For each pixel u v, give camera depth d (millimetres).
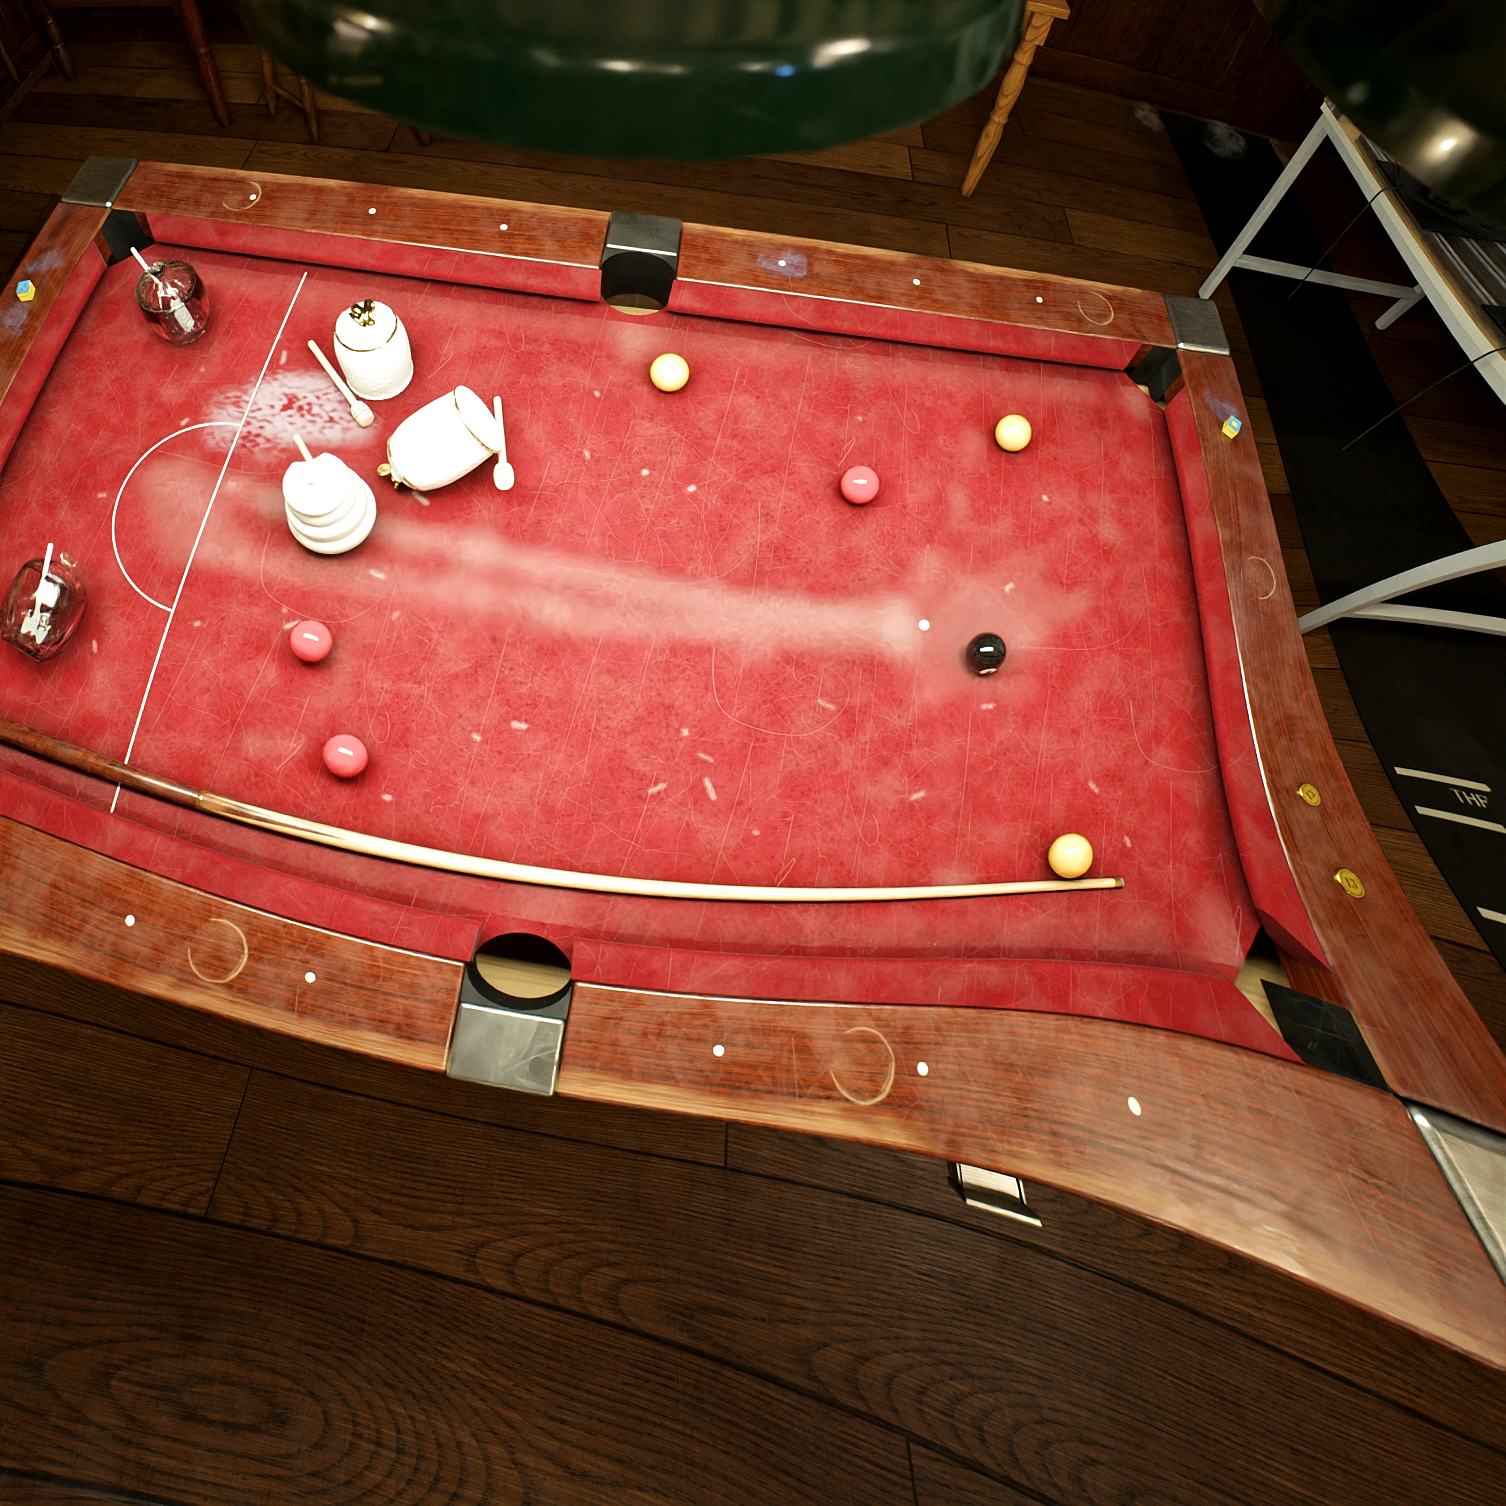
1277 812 736
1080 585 974
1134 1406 975
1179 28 2674
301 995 635
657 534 1024
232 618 928
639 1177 1059
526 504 1044
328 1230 1017
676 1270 1004
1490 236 1375
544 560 999
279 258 1241
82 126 2665
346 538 958
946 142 2708
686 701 896
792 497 1058
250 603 942
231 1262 1001
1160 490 1057
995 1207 674
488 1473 920
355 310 1050
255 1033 1156
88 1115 1081
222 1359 960
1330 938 668
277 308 1216
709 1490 919
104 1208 1029
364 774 827
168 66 2868
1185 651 904
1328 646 1618
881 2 224
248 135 2629
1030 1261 1026
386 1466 922
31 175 2513
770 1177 1062
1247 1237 558
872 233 2438
